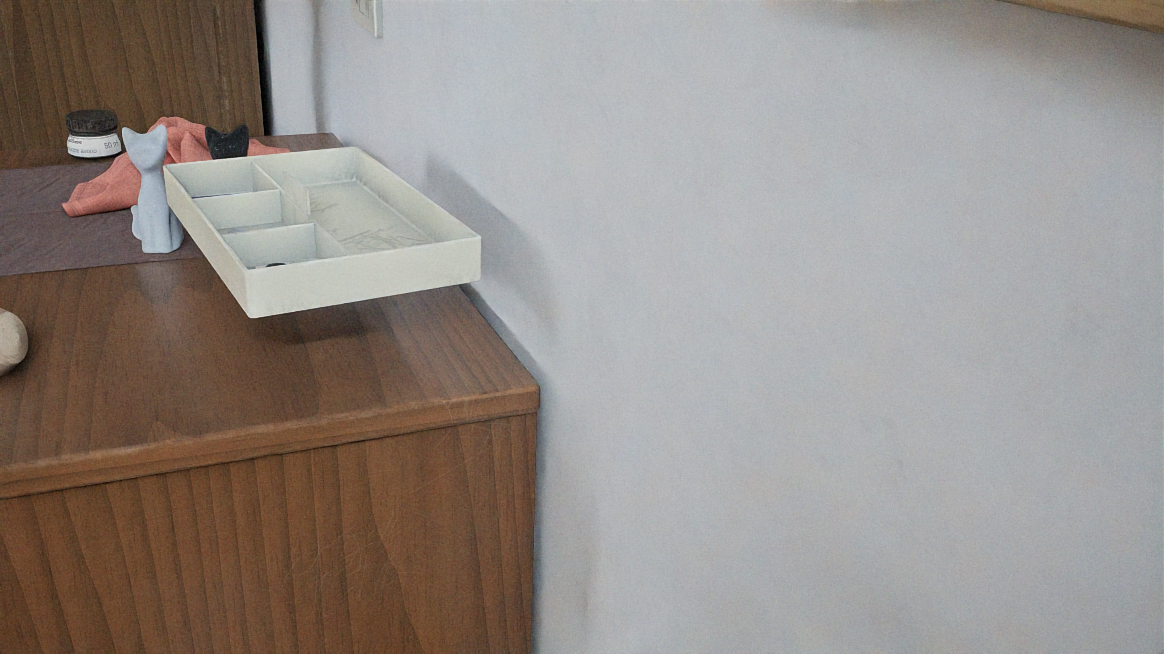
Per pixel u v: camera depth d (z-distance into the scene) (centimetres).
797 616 53.1
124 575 73.5
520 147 81.1
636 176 63.5
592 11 66.3
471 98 90.5
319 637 81.8
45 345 82.1
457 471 80.8
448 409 77.5
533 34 75.8
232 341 84.1
